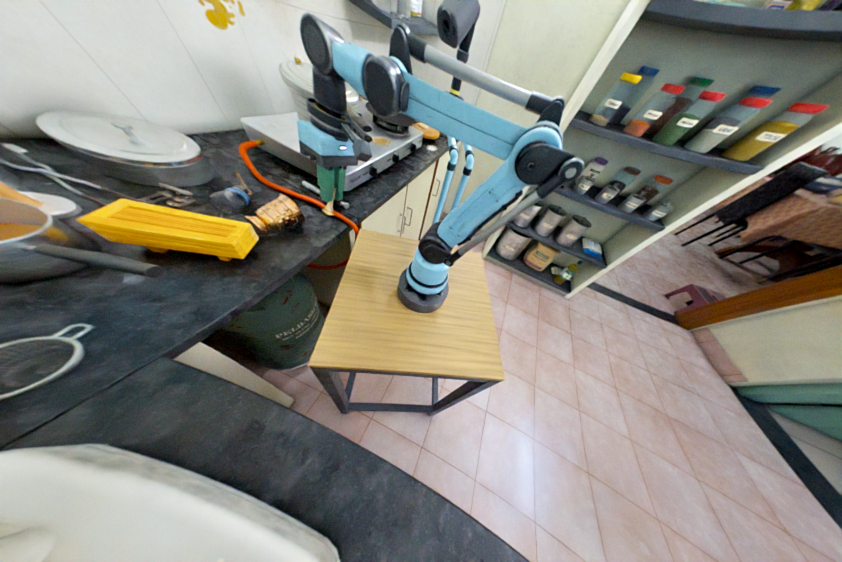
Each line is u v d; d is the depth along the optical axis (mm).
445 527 380
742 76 1284
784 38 1195
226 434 383
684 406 1698
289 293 842
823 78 1262
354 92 754
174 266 527
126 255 522
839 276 1768
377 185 951
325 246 681
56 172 606
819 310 1812
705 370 1974
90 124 626
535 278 2067
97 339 430
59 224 471
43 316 440
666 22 1187
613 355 1819
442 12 496
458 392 781
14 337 420
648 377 1774
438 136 1430
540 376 1524
